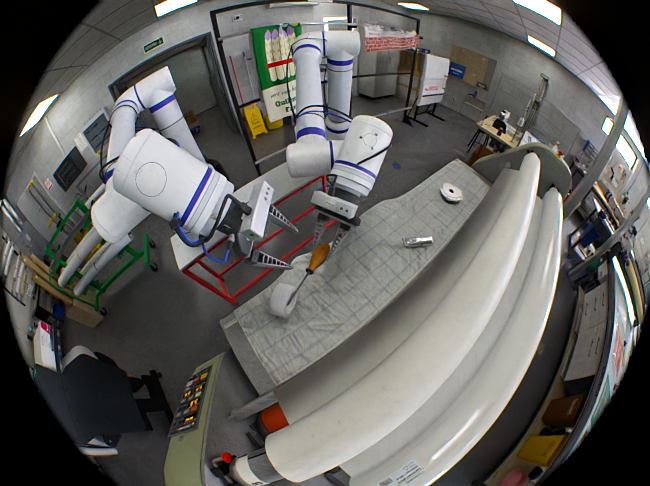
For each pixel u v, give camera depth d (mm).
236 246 287
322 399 298
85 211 866
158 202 184
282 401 311
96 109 1032
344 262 720
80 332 1076
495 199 585
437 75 2515
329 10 2081
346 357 365
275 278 1656
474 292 269
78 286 957
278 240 1872
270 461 143
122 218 226
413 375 210
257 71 1319
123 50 750
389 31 1481
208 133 3529
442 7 1542
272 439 181
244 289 1471
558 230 384
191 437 183
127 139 280
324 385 324
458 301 272
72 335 982
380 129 361
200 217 224
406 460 177
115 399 330
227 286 1621
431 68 2313
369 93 3860
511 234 320
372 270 697
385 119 3298
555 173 538
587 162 1303
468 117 3715
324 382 330
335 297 650
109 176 220
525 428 520
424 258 710
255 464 144
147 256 1593
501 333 323
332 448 157
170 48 1313
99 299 1391
